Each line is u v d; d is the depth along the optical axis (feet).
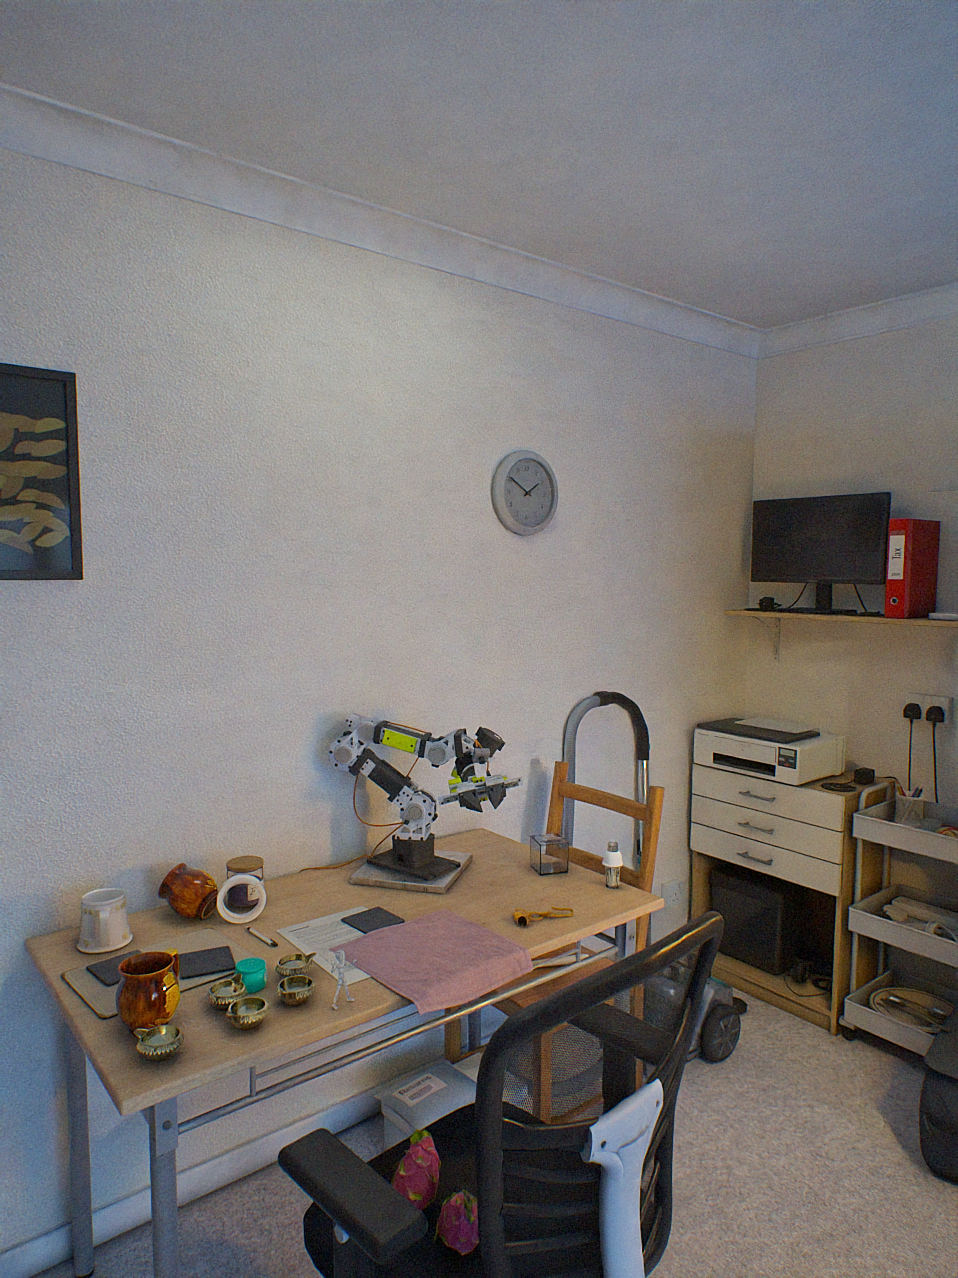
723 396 10.109
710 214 6.834
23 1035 5.746
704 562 10.120
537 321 8.169
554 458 8.447
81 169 5.555
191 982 5.034
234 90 5.097
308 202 6.499
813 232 7.186
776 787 9.227
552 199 6.575
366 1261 3.642
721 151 5.804
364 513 7.118
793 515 9.742
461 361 7.634
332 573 6.970
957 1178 6.688
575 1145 3.593
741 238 7.325
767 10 4.338
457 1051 7.607
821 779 9.342
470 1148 4.953
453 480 7.678
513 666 8.311
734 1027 8.509
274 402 6.539
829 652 9.946
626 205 6.675
